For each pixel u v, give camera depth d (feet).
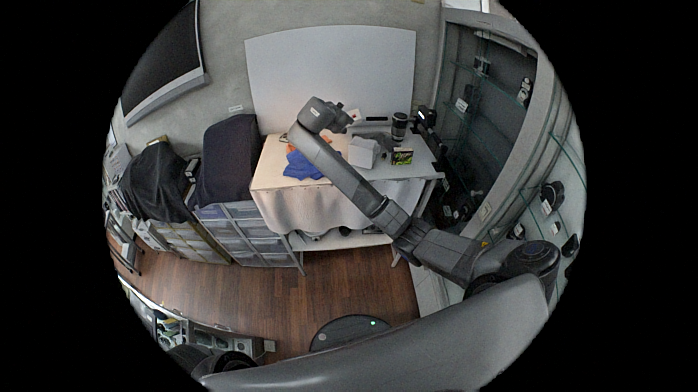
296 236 4.082
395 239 1.639
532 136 1.160
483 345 0.213
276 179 2.534
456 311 0.295
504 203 1.788
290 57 2.462
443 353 0.228
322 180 2.504
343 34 2.290
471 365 0.188
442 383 0.176
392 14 2.045
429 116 2.559
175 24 1.129
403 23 2.157
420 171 2.599
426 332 0.270
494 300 0.281
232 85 2.650
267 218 2.843
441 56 2.438
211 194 2.860
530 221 1.951
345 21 2.144
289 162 2.746
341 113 1.967
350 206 2.823
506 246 0.732
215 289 4.498
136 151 2.905
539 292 0.245
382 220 1.598
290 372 0.222
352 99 3.055
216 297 4.326
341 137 3.153
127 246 3.730
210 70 2.324
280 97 2.894
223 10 1.557
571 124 0.855
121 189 2.319
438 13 1.923
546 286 0.347
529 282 0.280
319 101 1.522
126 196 2.437
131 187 2.383
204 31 1.727
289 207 2.780
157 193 2.625
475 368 0.178
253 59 2.368
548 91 0.747
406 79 2.842
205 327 1.820
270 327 3.961
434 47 2.440
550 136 1.089
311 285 4.873
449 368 0.199
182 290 4.206
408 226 1.626
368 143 2.489
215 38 1.917
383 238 4.025
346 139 3.111
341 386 0.201
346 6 1.944
